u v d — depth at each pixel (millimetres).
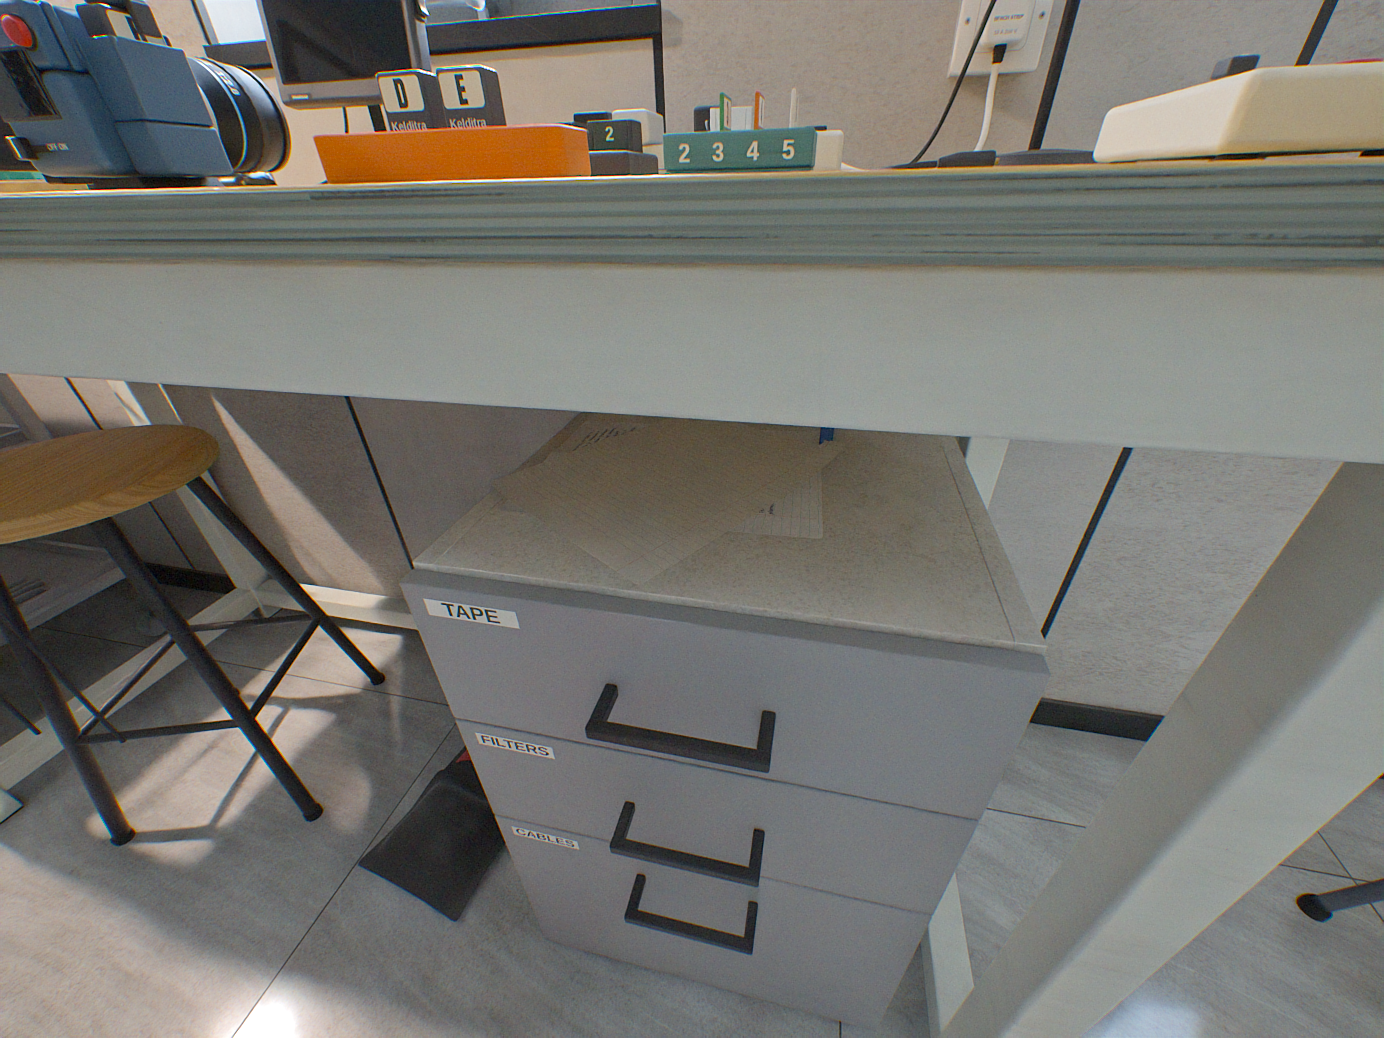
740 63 619
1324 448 176
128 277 244
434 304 218
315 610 1003
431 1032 677
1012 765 970
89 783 821
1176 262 149
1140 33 538
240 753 1021
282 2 544
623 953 693
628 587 376
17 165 411
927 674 327
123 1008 703
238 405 1073
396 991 713
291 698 1130
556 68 660
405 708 1102
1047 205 149
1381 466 197
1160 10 527
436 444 1015
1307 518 224
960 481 498
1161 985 703
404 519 1142
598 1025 680
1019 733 336
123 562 684
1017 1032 439
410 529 1154
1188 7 522
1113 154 258
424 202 185
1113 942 340
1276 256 144
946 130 610
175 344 259
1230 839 269
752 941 507
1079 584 875
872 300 182
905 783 387
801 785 419
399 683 1158
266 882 829
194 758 1014
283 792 953
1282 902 780
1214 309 163
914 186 153
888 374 194
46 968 742
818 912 519
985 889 802
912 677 331
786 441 576
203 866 850
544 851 582
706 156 278
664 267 191
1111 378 179
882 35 580
